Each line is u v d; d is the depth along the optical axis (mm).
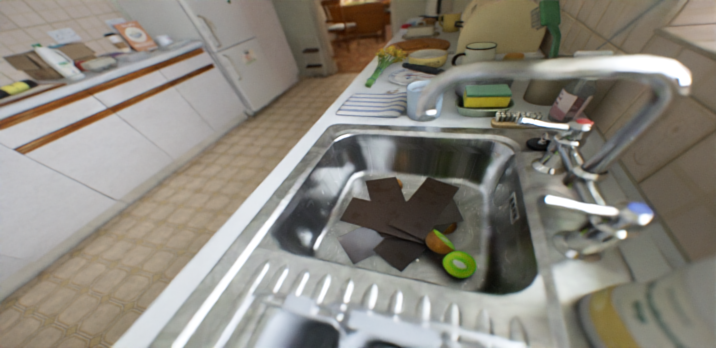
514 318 256
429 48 984
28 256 1261
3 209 1169
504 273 382
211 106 2129
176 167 1990
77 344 1052
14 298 1264
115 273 1308
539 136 480
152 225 1553
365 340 213
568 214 338
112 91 1488
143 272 1292
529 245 326
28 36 1503
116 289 1233
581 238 271
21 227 1228
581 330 238
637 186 361
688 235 282
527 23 786
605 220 237
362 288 300
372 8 3950
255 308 295
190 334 283
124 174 1610
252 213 416
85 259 1406
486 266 441
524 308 263
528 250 326
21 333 1118
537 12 536
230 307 301
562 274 279
